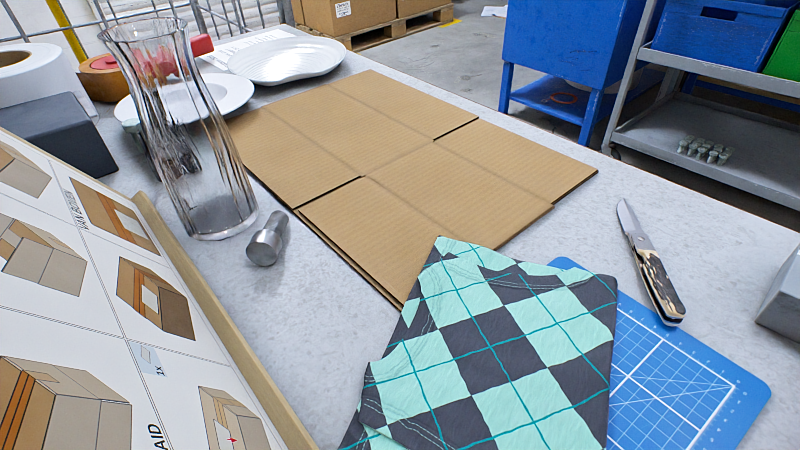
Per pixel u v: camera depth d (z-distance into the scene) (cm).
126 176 55.8
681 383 31.3
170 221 48.4
